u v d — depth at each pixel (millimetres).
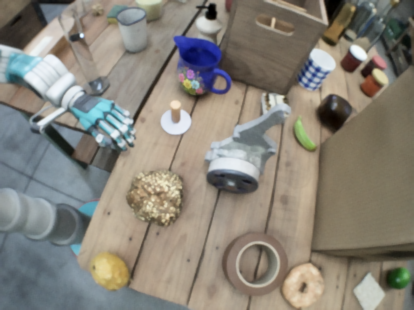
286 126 543
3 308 818
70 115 544
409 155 238
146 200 387
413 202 211
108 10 763
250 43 462
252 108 552
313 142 535
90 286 1002
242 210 440
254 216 438
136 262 382
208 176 400
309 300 353
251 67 525
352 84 665
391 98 298
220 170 372
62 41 625
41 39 599
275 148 385
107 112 291
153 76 634
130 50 657
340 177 401
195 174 460
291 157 507
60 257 1036
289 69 495
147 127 490
